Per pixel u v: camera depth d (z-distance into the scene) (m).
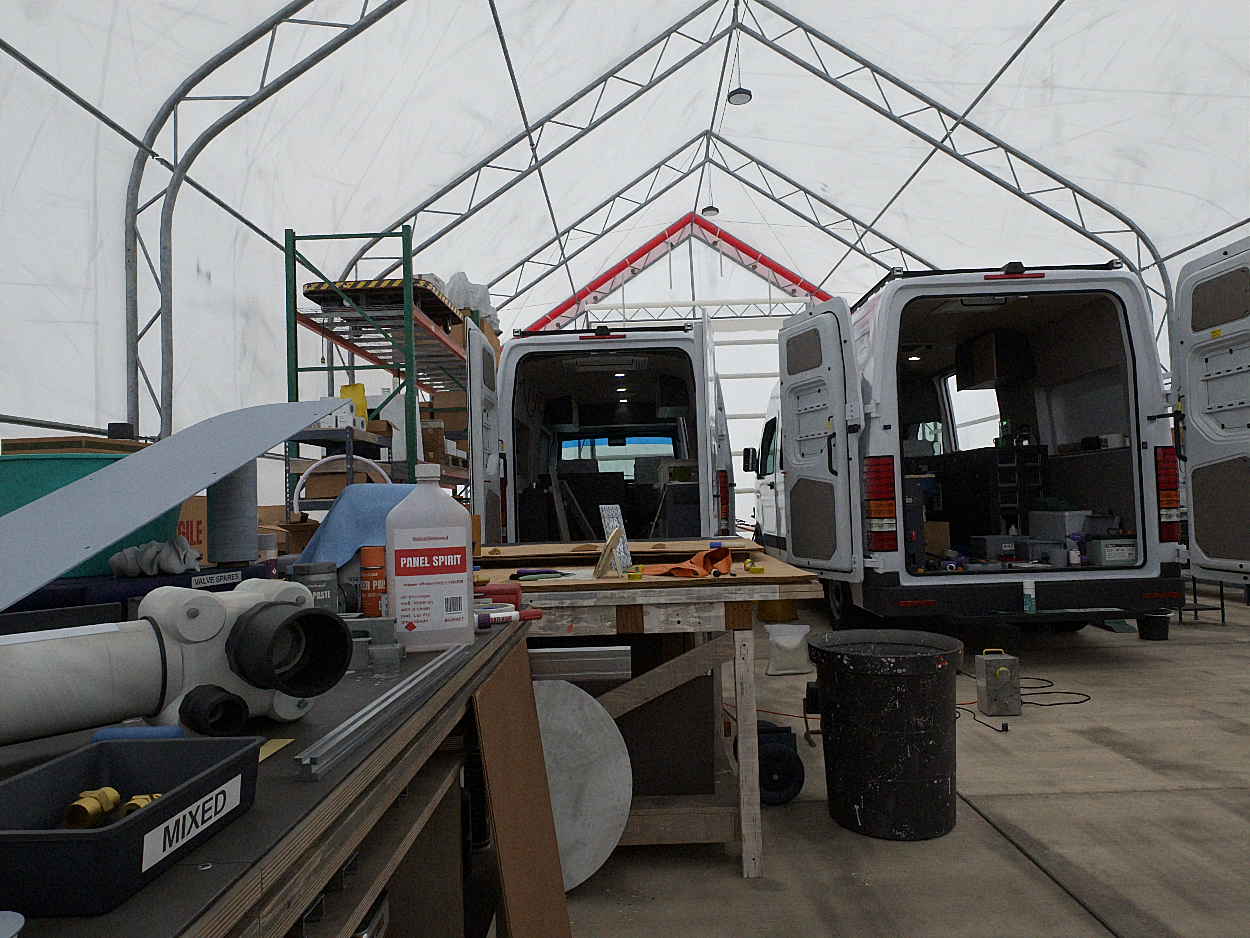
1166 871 2.282
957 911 2.103
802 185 13.286
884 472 5.068
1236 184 8.018
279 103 6.604
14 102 4.683
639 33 9.260
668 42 9.892
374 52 6.782
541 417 8.727
